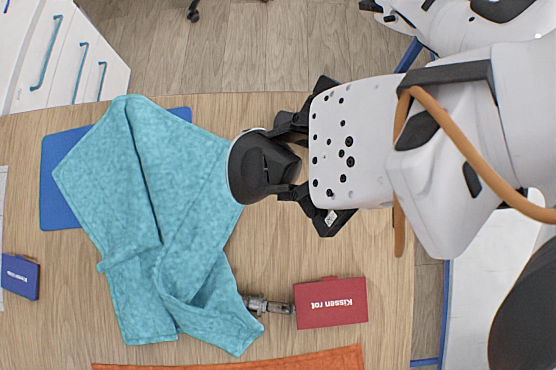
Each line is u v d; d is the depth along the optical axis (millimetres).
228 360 477
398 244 186
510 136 131
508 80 127
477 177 143
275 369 472
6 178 519
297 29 1383
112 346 475
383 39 1381
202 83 1337
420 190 133
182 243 485
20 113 542
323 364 474
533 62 120
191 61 1355
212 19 1391
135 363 472
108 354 473
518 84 124
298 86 1337
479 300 555
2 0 603
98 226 502
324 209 289
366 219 515
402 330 487
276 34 1378
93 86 983
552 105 113
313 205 285
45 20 662
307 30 1382
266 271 501
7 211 509
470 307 553
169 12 1401
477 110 141
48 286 488
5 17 590
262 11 1399
